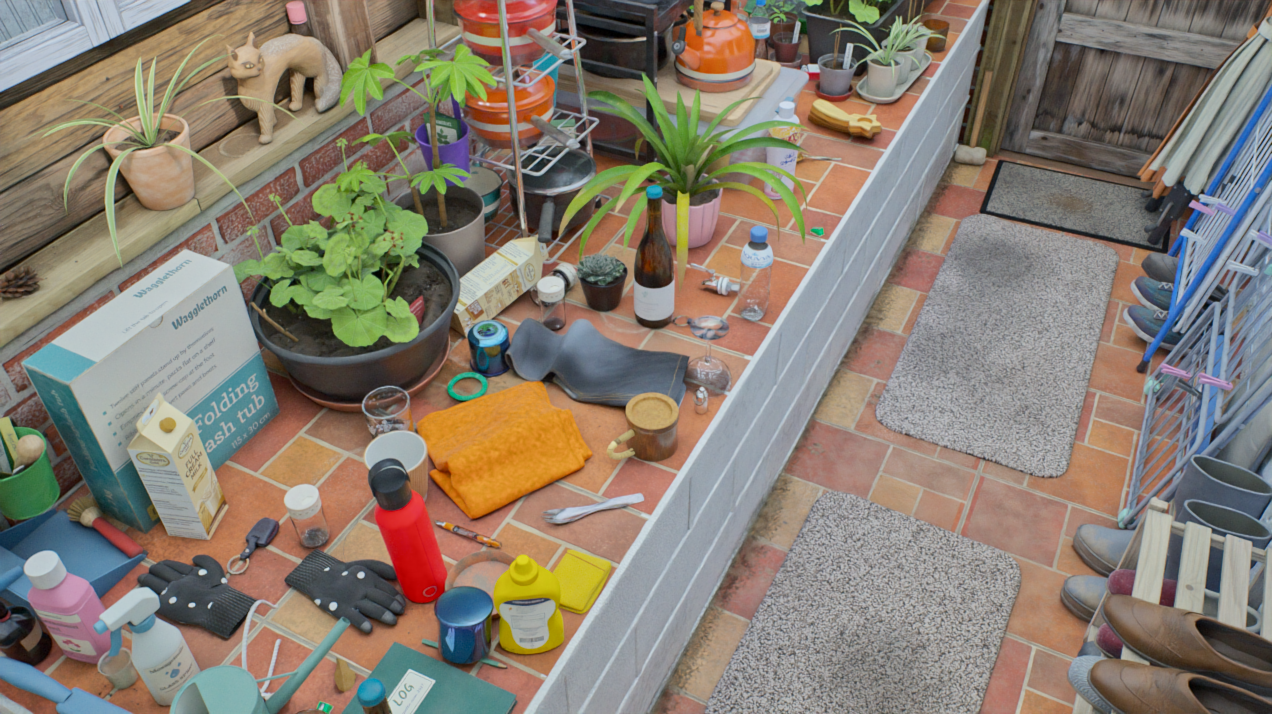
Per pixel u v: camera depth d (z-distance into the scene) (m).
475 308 2.045
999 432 2.699
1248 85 2.894
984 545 2.419
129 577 1.632
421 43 2.288
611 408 1.909
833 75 2.759
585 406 1.914
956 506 2.519
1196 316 2.954
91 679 1.495
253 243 1.985
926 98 2.855
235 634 1.549
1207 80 3.190
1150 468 2.605
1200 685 1.618
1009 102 3.652
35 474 1.508
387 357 1.783
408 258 1.896
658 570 1.863
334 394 1.873
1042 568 2.375
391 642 1.535
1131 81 3.470
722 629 2.263
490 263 2.098
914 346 2.966
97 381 1.517
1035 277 3.206
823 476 2.600
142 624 1.358
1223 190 2.871
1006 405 2.776
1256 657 1.655
